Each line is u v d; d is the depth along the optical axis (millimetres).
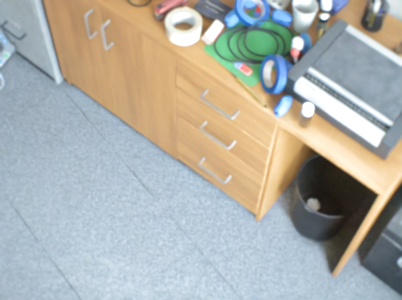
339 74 1958
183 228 2735
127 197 2800
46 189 2813
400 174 1976
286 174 2642
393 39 2144
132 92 2607
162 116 2580
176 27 2152
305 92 1944
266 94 2027
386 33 2155
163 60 2245
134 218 2754
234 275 2638
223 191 2819
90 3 2298
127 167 2870
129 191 2814
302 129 1968
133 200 2794
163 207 2780
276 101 2015
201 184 2834
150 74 2387
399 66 1978
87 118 2988
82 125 2970
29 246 2685
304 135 1958
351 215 2591
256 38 2129
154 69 2338
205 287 2612
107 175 2850
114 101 2799
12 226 2727
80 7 2373
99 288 2604
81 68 2782
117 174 2853
